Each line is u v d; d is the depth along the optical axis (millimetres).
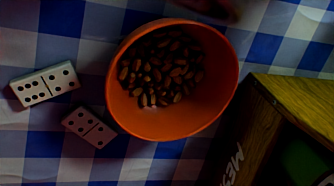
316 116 277
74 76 272
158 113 302
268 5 297
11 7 242
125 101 287
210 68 296
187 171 376
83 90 290
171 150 354
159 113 303
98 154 330
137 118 289
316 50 338
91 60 278
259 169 309
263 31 310
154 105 304
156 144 344
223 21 80
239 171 334
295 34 321
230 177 348
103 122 303
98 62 281
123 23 269
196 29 271
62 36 262
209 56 291
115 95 275
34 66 268
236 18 72
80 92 290
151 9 270
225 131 361
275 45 321
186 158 366
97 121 300
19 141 298
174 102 303
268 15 303
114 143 328
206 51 289
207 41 280
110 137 312
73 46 268
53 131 303
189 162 370
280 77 334
